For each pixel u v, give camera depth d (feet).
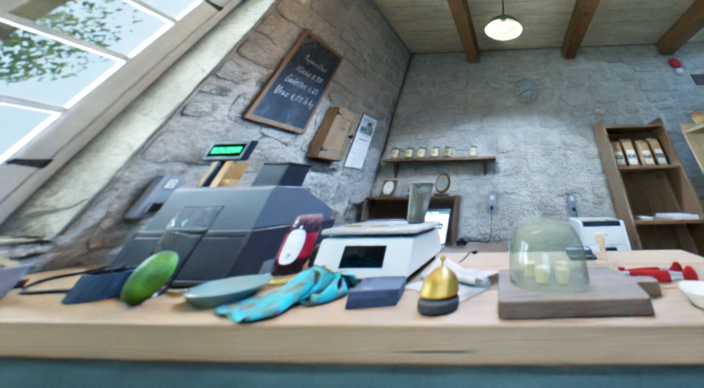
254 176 4.067
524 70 10.004
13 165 2.432
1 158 2.400
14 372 1.202
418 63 10.563
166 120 3.051
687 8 8.606
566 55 10.059
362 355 1.160
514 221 6.711
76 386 1.164
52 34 2.687
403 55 10.081
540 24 9.297
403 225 2.155
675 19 9.154
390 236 2.001
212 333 1.233
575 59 10.243
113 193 2.616
